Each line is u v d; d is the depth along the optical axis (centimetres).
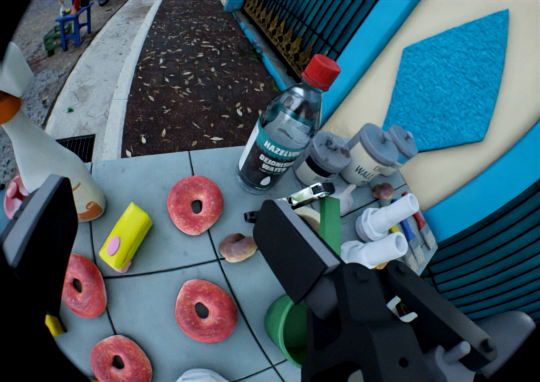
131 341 11.2
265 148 26.4
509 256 45.6
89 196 15.9
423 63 51.4
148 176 27.9
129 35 132.8
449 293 73.0
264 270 27.9
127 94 78.5
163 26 130.5
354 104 82.1
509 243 48.2
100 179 22.7
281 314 17.8
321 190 27.2
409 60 55.6
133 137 69.0
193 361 13.9
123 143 65.2
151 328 14.6
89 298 10.8
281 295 26.2
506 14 21.4
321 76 20.0
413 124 58.9
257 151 27.6
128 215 19.3
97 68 95.4
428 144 54.9
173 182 29.7
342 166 36.2
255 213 30.4
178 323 16.2
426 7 45.5
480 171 41.8
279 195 37.5
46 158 8.8
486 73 34.1
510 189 30.1
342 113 88.1
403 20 54.4
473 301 57.4
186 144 80.2
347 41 97.3
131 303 15.4
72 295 9.5
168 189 28.6
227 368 15.1
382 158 39.2
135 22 150.3
